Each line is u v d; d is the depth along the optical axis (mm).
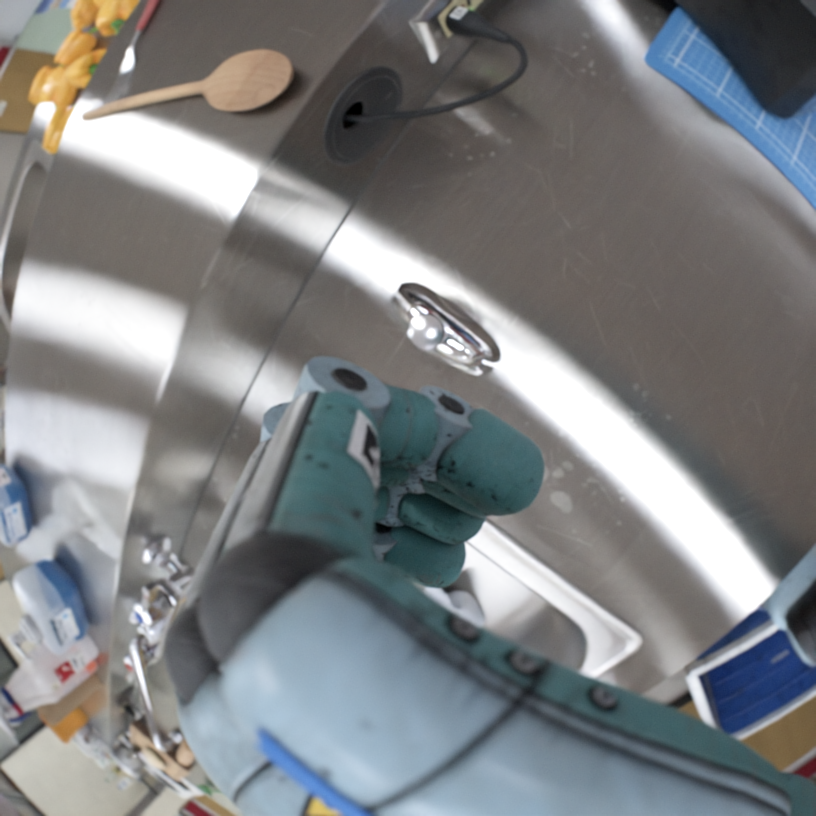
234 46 220
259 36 213
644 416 340
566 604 403
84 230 307
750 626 582
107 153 279
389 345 397
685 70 237
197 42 227
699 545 345
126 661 464
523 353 362
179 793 1382
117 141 273
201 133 246
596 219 314
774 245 259
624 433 349
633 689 404
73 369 352
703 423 322
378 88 258
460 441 84
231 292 311
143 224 280
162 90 233
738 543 330
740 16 140
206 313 300
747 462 313
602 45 259
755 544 323
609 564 380
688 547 350
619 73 265
